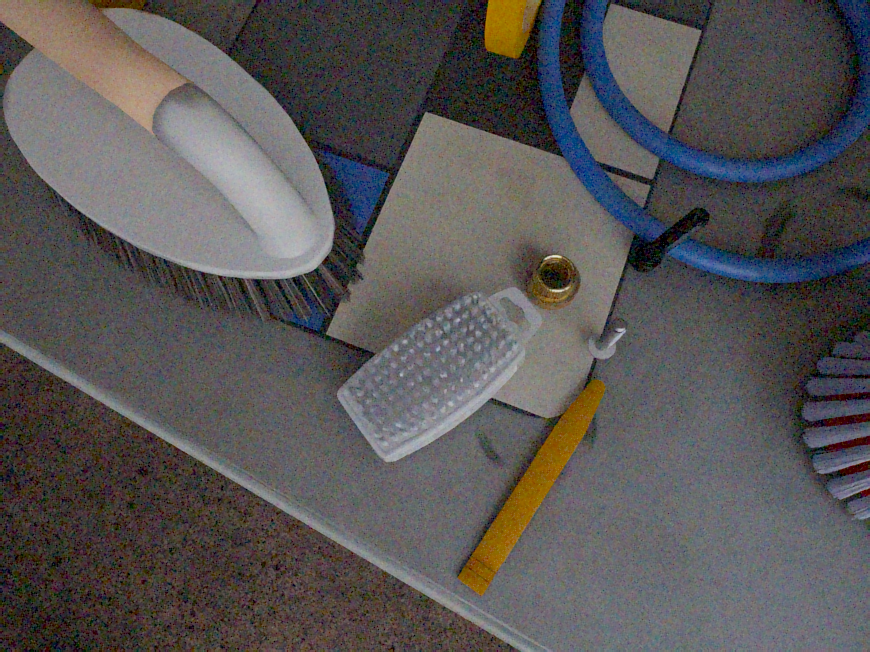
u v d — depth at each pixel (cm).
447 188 41.7
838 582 35.0
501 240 40.7
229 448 37.6
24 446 141.8
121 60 29.8
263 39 45.1
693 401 37.8
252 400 38.4
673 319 39.2
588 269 40.0
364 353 38.8
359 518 36.4
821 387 36.8
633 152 42.2
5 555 135.6
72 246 41.2
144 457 140.8
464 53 44.5
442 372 35.6
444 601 41.3
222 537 135.8
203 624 131.3
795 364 38.3
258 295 37.8
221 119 29.6
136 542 135.9
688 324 39.1
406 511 36.5
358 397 36.2
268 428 37.9
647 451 37.1
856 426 34.0
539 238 40.6
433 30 45.1
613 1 45.5
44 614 132.3
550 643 34.5
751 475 36.6
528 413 37.7
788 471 36.7
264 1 46.0
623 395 38.0
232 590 132.9
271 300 38.0
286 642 130.1
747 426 37.4
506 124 42.9
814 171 41.7
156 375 38.9
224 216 35.8
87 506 138.1
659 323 39.2
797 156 40.5
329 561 134.2
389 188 41.8
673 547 35.7
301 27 45.4
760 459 36.9
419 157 42.4
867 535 35.6
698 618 34.7
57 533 136.7
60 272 40.8
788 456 36.9
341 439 37.6
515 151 42.4
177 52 38.9
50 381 145.8
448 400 34.7
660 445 37.2
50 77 38.6
